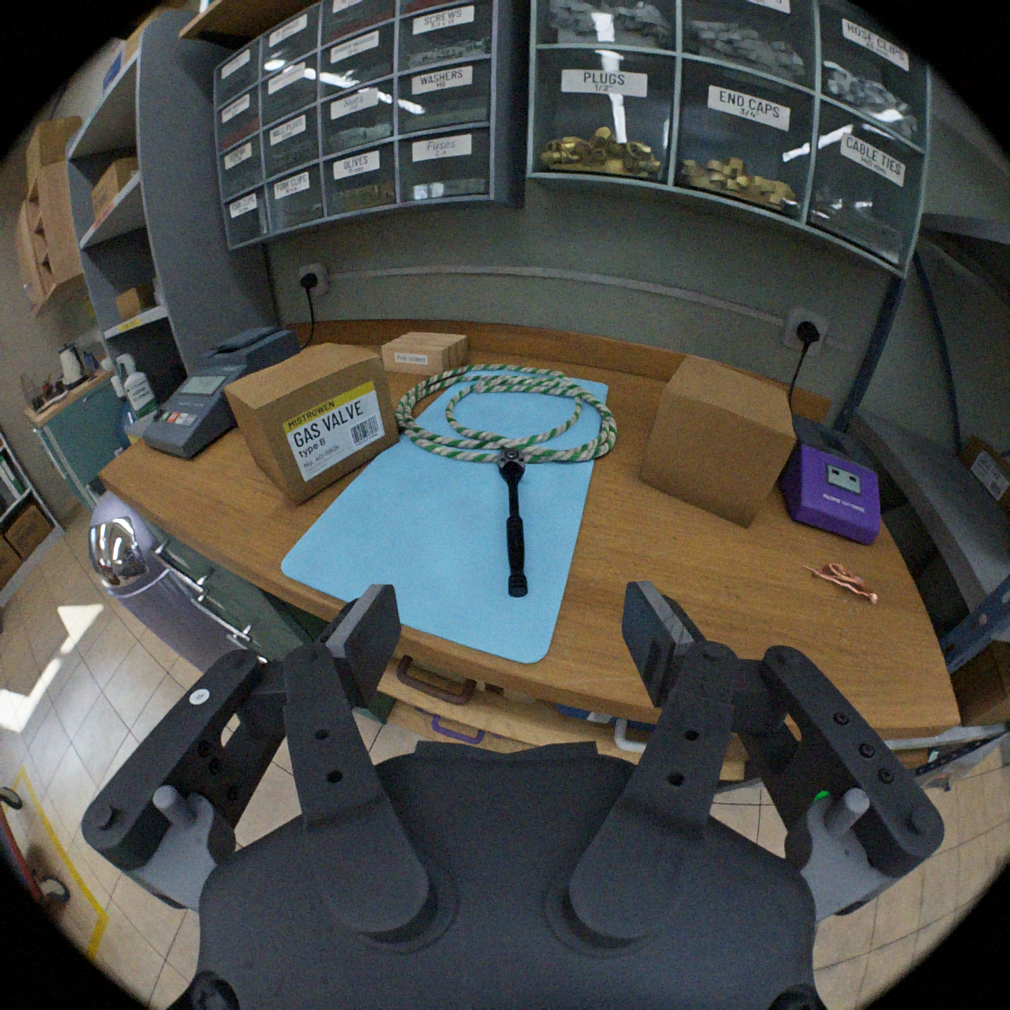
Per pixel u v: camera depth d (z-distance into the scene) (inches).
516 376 22.16
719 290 19.48
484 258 23.14
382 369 14.26
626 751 19.46
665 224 17.88
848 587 10.61
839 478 12.51
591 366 25.76
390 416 15.72
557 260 21.88
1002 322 8.06
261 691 2.52
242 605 19.96
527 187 18.76
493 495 14.06
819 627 9.47
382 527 12.65
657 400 21.78
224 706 2.09
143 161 9.80
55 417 30.36
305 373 12.69
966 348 11.68
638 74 8.73
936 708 5.98
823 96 5.48
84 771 20.26
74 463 36.16
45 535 47.31
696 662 2.66
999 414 11.95
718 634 9.69
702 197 12.44
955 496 11.35
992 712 9.22
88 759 21.90
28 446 42.97
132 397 29.39
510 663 9.23
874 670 7.85
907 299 12.97
